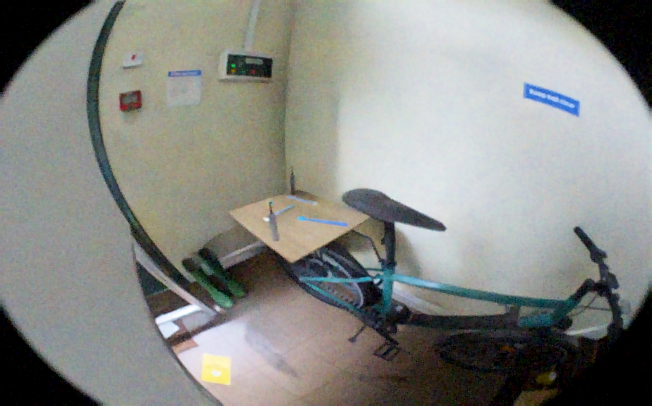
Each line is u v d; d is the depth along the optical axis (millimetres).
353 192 471
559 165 274
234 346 624
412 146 614
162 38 274
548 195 331
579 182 230
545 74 154
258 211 742
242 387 360
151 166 620
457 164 531
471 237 585
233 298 958
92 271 117
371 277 531
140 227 663
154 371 57
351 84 630
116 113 383
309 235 606
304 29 556
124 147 487
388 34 388
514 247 461
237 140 865
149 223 711
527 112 283
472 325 332
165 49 331
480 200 519
